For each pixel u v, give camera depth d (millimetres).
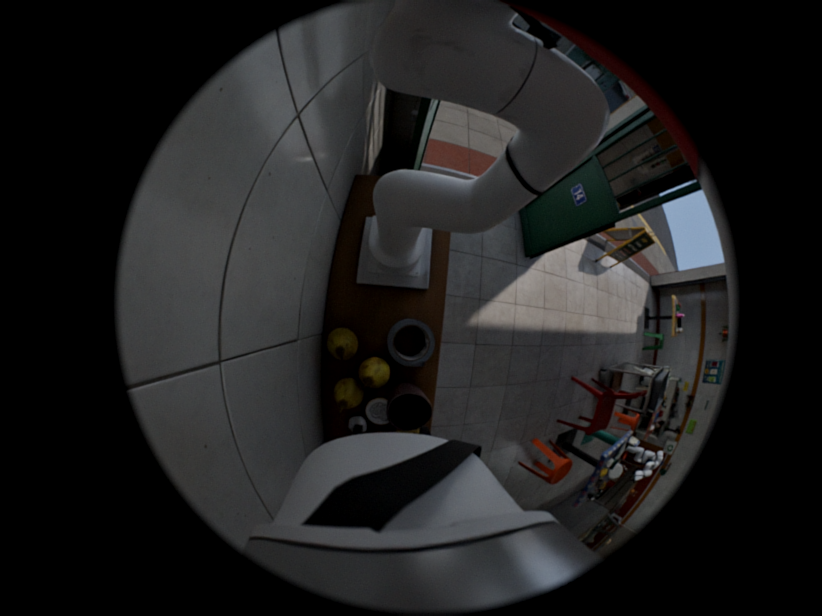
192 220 61
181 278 61
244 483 83
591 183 749
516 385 1430
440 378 1311
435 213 228
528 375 1458
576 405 1591
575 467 1619
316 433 372
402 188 206
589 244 1751
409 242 331
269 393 199
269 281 202
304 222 273
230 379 122
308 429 326
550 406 1504
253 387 162
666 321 2087
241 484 77
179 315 61
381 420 455
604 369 1631
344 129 293
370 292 480
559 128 70
